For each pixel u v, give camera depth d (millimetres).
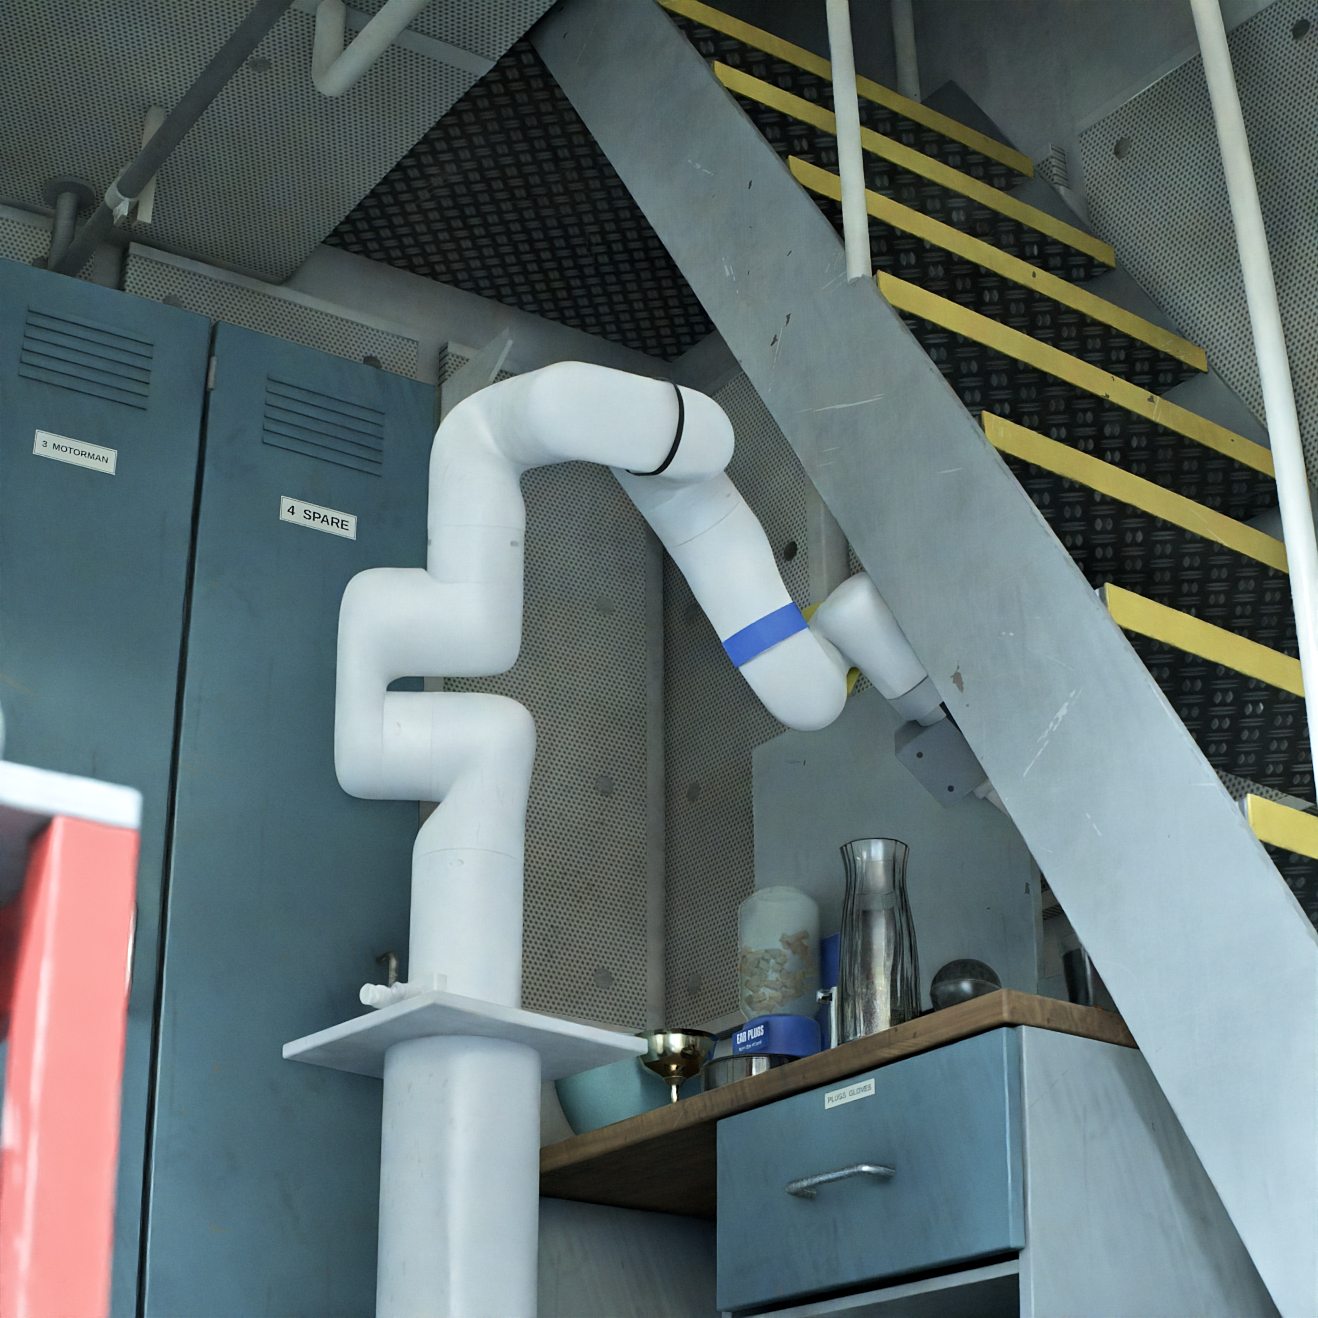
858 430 2066
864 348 2077
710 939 3385
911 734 2121
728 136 2353
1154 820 1659
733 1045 2689
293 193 3126
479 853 1915
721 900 3377
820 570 3224
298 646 2599
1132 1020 1647
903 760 2119
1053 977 2388
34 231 3180
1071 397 2250
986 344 2155
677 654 3594
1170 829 1643
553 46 2766
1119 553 2115
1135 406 2260
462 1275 1794
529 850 3372
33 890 631
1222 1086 1557
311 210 3167
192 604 2540
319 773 2573
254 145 3014
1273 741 1982
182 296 3289
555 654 3488
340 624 1956
